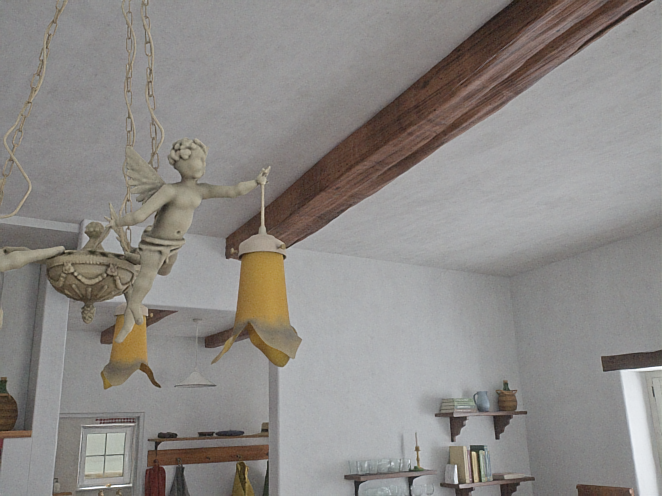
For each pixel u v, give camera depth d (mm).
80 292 951
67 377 5404
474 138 3001
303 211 3347
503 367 5255
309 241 4316
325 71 2405
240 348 6336
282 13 2076
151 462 5577
